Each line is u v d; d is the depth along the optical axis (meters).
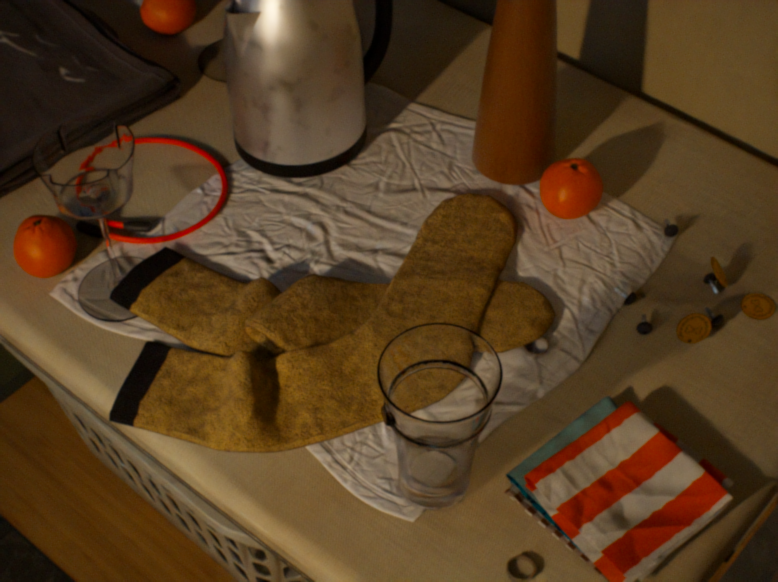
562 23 1.392
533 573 0.972
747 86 1.272
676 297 1.163
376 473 1.041
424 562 0.987
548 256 1.197
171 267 1.180
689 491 1.006
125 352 1.130
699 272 1.183
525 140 1.223
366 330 1.117
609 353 1.121
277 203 1.250
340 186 1.264
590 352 1.122
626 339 1.131
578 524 0.992
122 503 1.769
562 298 1.164
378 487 1.032
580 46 1.395
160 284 1.162
